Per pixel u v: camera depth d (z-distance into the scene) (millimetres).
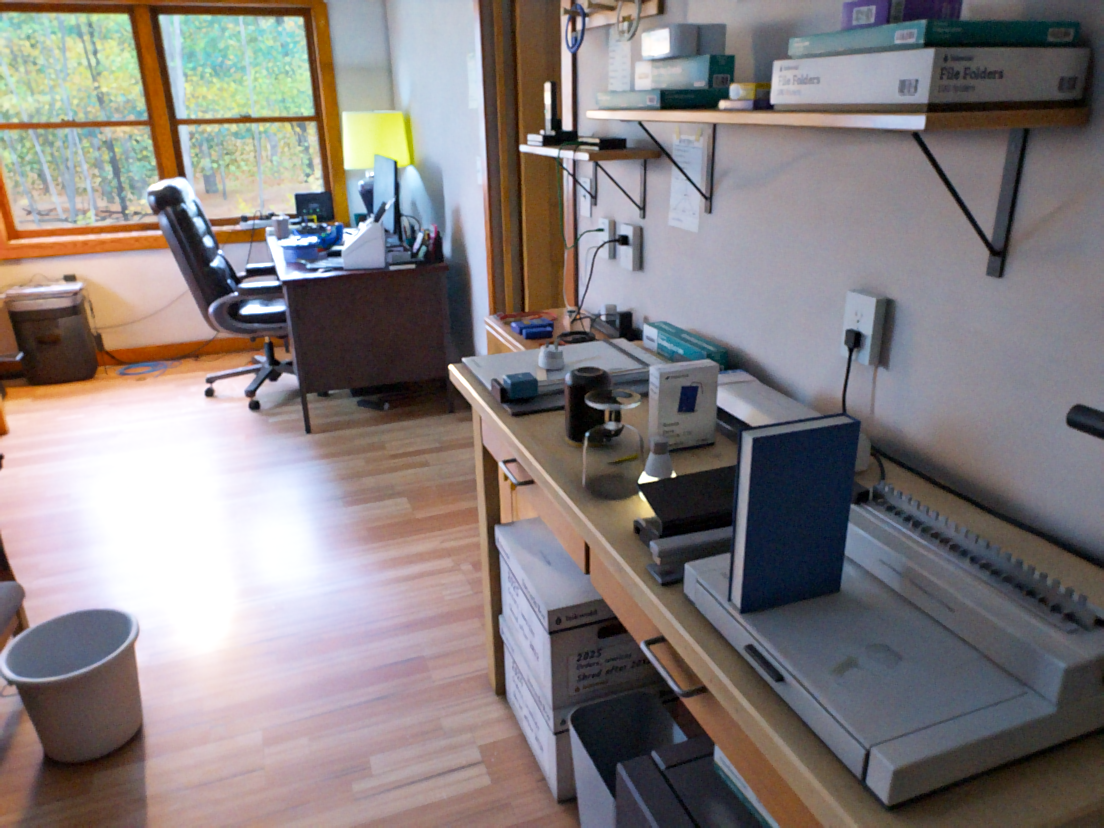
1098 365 1060
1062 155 1065
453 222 4159
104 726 1978
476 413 1928
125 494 3374
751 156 1700
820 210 1523
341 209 5234
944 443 1323
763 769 912
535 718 1918
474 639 2424
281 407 4310
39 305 4566
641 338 2313
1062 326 1100
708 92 1556
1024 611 815
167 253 4977
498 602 2092
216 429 4034
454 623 2500
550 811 1833
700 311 1986
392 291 3877
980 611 819
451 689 2219
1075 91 1014
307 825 1810
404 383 4502
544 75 3333
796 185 1578
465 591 2662
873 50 1028
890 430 1434
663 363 1877
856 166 1419
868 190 1400
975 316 1230
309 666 2321
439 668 2302
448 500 3271
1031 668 771
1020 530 1165
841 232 1478
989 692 779
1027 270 1137
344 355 3896
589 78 2387
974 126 964
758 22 1614
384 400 4367
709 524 1126
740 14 1665
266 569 2810
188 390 4595
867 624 883
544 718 1820
